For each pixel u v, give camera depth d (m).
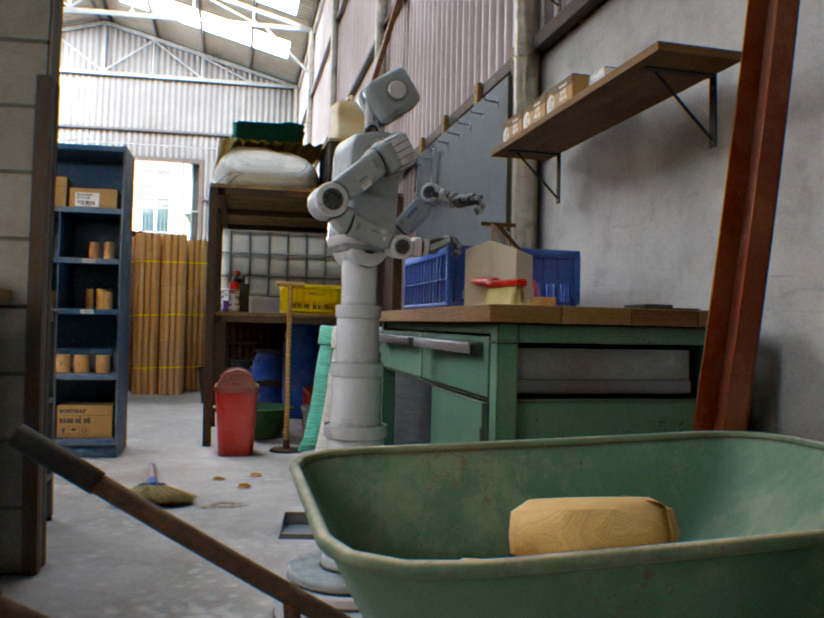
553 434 1.674
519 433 1.658
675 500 1.291
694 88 2.085
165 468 4.095
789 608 0.743
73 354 4.702
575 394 1.812
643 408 1.720
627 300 2.426
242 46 15.513
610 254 2.546
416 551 1.180
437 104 4.904
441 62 4.801
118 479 3.773
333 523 1.125
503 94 3.343
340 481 1.188
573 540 0.964
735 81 1.907
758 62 1.546
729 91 1.931
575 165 2.831
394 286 5.119
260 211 5.890
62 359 4.409
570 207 2.865
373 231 1.880
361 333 2.006
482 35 3.986
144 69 16.144
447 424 1.905
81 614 2.027
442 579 0.649
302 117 15.762
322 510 1.105
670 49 1.754
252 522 3.046
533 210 3.116
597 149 2.657
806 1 1.658
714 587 0.709
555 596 0.672
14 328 2.323
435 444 1.251
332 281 7.185
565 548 0.968
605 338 1.657
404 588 0.659
